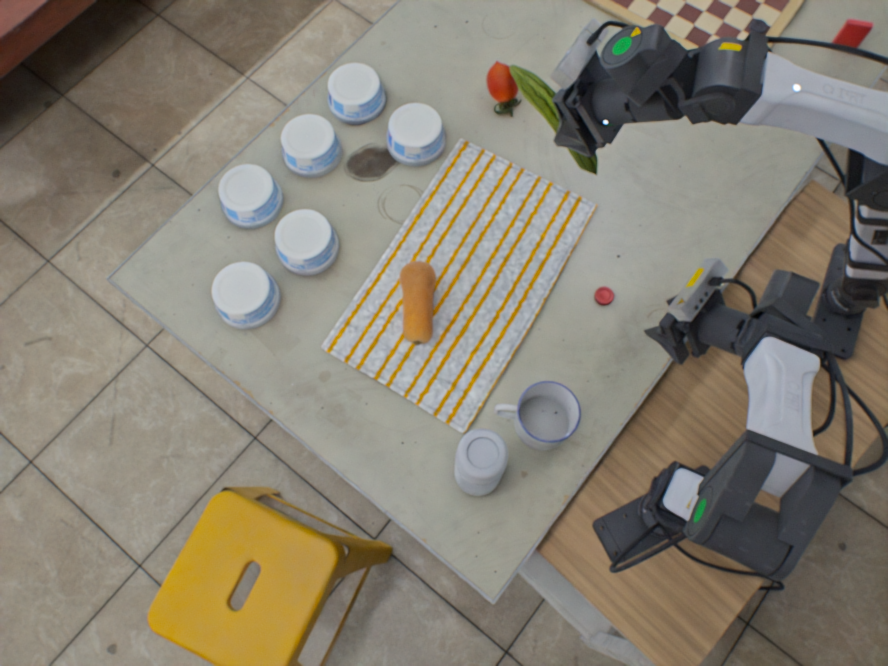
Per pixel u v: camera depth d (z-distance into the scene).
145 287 1.170
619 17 1.342
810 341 0.810
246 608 1.272
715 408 1.128
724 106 0.787
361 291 1.159
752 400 0.788
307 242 1.144
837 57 1.315
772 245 1.224
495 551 1.024
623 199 1.217
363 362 1.118
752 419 0.759
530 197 1.216
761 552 0.680
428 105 1.287
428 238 1.191
